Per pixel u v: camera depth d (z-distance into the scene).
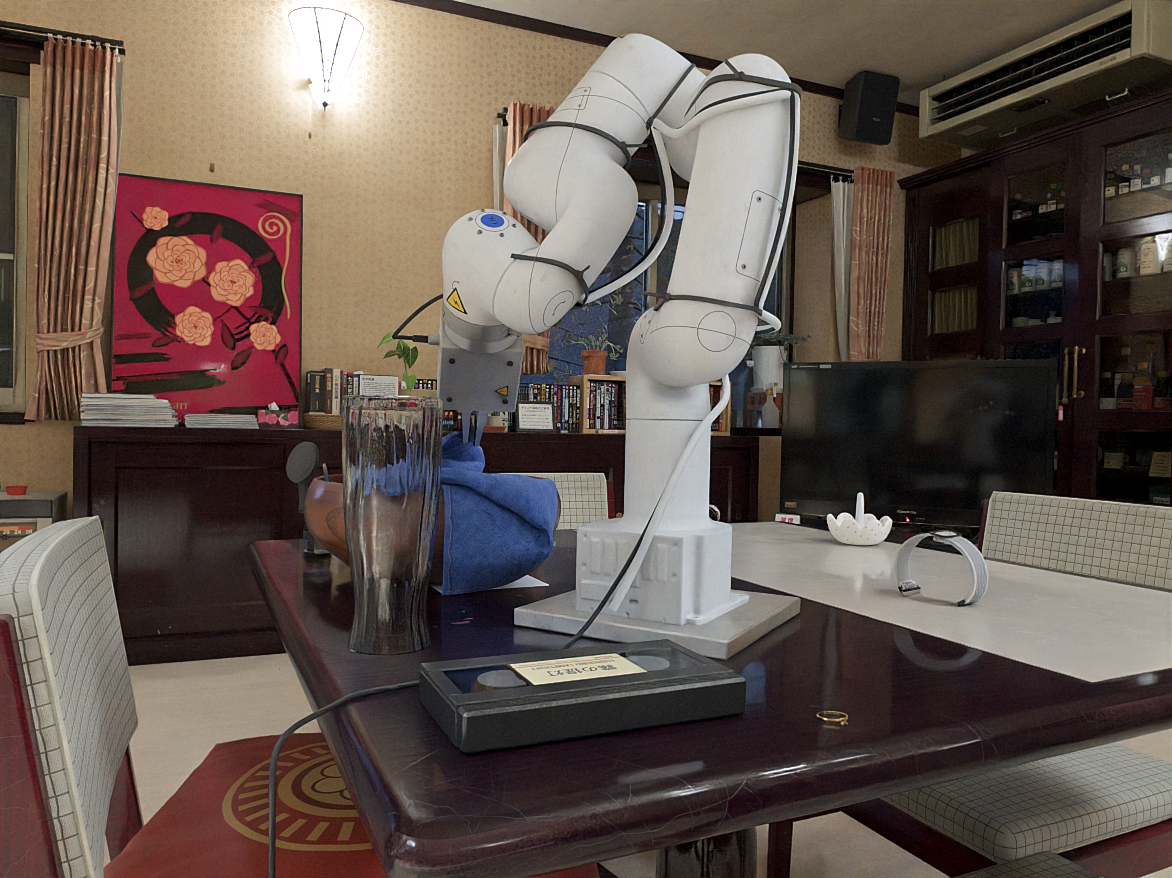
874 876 1.449
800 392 3.275
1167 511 1.255
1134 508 1.302
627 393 0.800
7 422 2.762
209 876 0.668
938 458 3.045
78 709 0.606
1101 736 0.580
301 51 3.076
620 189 0.734
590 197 0.722
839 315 4.081
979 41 3.552
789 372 3.292
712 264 0.670
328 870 0.672
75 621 0.680
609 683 0.523
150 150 2.911
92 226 2.711
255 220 3.033
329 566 1.058
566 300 0.741
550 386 3.345
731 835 0.987
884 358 4.266
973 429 2.991
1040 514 1.437
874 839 1.581
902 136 4.279
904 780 0.501
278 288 3.052
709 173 0.674
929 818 1.059
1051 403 2.873
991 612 0.864
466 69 3.356
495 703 0.483
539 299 0.720
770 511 4.006
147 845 0.727
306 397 3.070
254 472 2.737
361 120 3.197
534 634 0.742
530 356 3.335
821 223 4.181
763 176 0.676
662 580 0.724
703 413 0.780
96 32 2.835
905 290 4.275
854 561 1.179
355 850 0.696
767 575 1.055
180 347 2.909
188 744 1.967
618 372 3.488
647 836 0.425
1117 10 3.055
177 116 2.942
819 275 4.191
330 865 0.678
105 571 0.864
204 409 2.928
